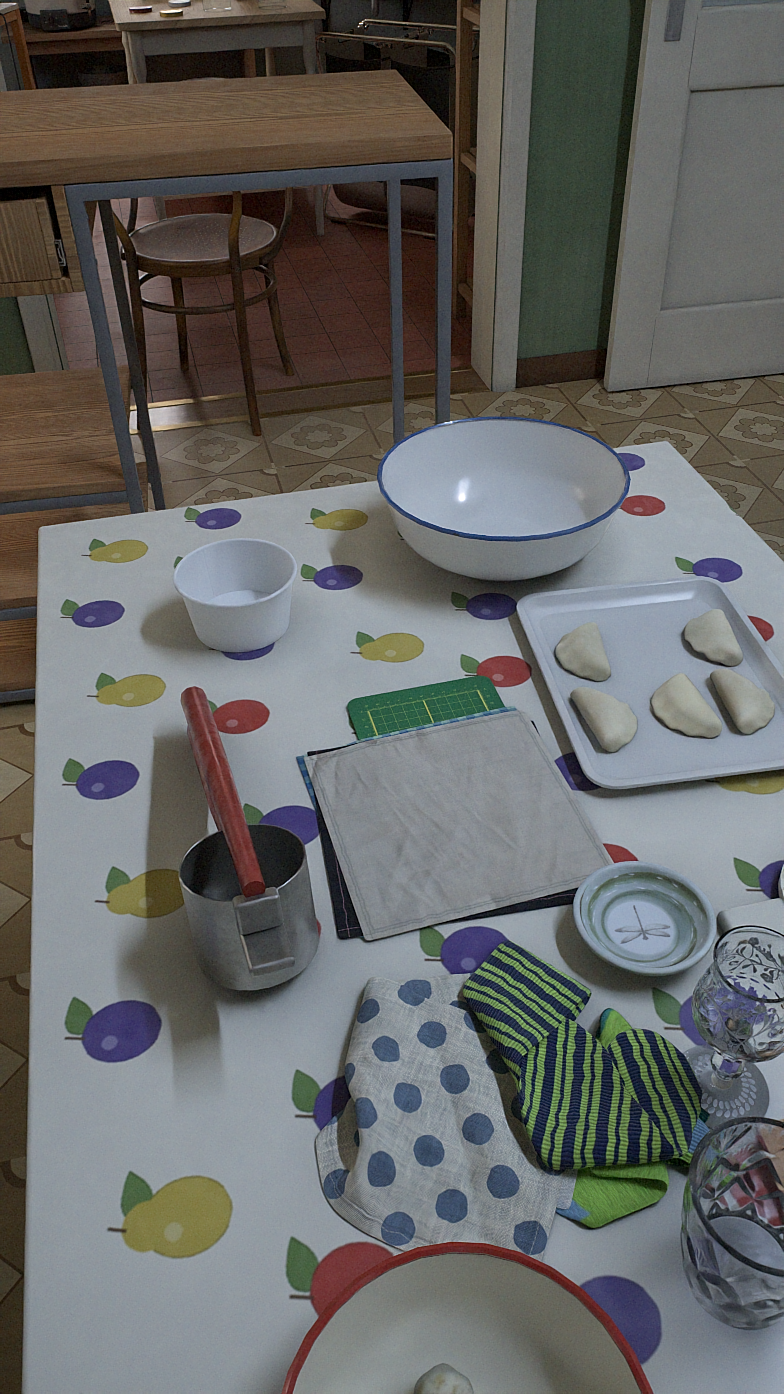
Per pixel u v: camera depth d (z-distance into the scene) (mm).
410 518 1018
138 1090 668
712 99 2733
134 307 2885
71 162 1537
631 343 3093
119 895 787
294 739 913
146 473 2333
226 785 738
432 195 4244
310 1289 577
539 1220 600
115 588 1093
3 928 1715
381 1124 625
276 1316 567
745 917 747
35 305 2741
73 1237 600
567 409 3111
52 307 2856
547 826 825
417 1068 661
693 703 908
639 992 715
